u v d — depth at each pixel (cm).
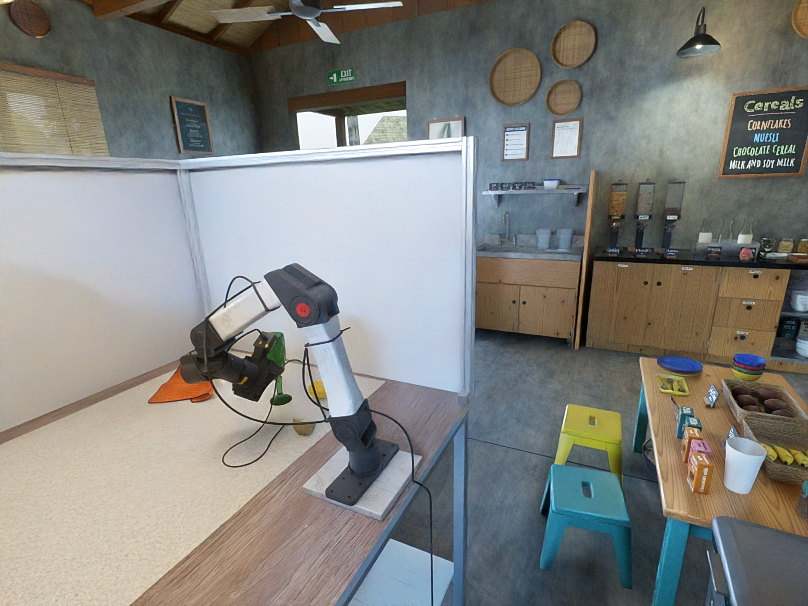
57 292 118.4
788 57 309.2
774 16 306.5
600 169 381.0
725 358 335.2
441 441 100.3
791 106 315.0
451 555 170.4
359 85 458.6
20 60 314.4
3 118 304.5
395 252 120.0
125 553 71.4
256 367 94.9
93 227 125.0
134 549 72.1
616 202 358.9
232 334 83.2
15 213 108.4
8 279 108.4
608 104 365.0
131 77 386.8
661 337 343.2
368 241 123.0
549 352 369.8
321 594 63.4
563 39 365.7
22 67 309.7
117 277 132.5
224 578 66.5
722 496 123.6
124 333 136.2
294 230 134.1
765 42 312.3
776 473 127.8
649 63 345.1
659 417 165.5
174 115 425.8
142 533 75.5
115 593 64.3
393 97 445.3
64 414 118.1
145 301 141.4
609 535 177.6
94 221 125.1
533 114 392.4
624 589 154.0
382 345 131.0
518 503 196.9
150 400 123.5
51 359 118.7
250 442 101.8
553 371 332.6
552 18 365.6
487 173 425.1
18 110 311.7
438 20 405.9
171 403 121.9
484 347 385.6
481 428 258.2
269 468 92.1
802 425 145.5
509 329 397.7
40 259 114.1
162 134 418.3
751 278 306.7
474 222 106.3
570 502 159.2
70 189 118.8
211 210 148.2
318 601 62.3
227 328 82.7
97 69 361.1
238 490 85.6
